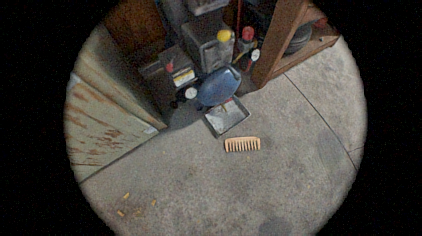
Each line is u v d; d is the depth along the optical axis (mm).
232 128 670
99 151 421
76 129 280
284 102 712
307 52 666
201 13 280
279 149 633
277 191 572
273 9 638
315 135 650
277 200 559
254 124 675
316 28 740
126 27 590
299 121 676
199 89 489
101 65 269
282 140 646
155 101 719
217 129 668
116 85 307
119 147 481
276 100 717
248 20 613
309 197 556
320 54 828
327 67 792
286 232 511
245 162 617
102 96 273
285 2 338
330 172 587
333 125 665
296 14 335
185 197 572
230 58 426
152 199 569
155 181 595
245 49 447
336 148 624
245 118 666
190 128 674
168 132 669
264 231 518
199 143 649
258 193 572
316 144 635
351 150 616
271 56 525
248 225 530
